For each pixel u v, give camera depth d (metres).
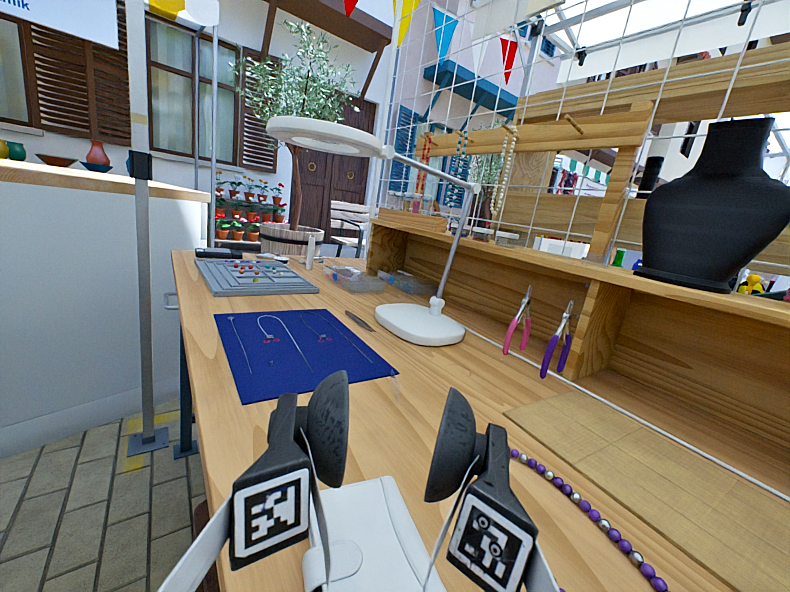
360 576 0.206
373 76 4.810
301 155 4.656
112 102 3.313
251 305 0.689
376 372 0.491
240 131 4.054
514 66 5.588
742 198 0.448
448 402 0.114
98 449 1.178
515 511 0.084
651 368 0.603
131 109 0.951
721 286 0.454
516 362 0.618
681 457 0.406
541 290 0.773
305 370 0.465
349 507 0.250
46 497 0.991
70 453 1.146
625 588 0.246
